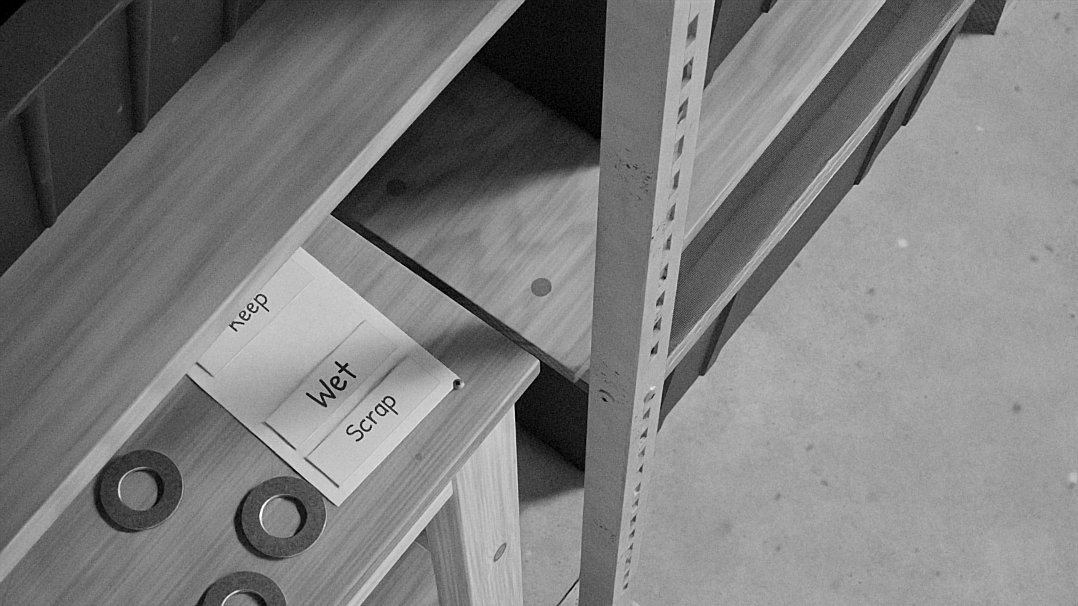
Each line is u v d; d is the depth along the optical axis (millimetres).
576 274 1335
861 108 1711
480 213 1356
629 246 1114
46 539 1131
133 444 1158
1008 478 1971
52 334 750
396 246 1345
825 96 1717
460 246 1344
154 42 718
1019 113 2160
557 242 1345
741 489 1969
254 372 1176
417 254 1342
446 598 1513
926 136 2147
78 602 1115
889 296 2062
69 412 736
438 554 1412
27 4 590
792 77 1403
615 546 1594
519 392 1180
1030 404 2006
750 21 1400
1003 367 2025
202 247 766
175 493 1140
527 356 1181
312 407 1164
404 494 1143
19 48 583
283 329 1189
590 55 1266
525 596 1921
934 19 1752
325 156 784
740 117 1388
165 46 733
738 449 1988
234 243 767
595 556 1655
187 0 717
